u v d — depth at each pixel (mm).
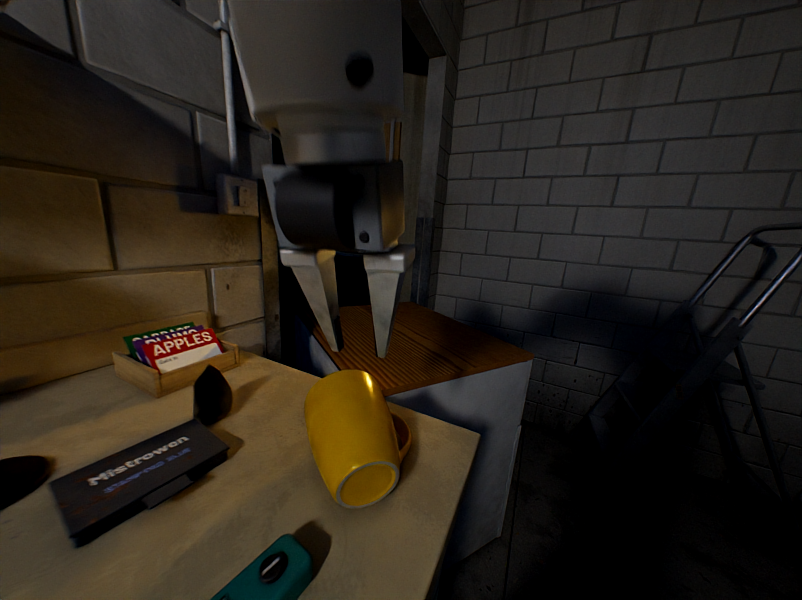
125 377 433
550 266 1661
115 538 223
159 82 492
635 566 1068
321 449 254
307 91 133
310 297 227
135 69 463
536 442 1697
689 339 1444
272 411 387
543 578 1010
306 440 339
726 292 1349
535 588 979
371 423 260
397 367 797
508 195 1691
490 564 1043
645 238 1449
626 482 1449
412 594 200
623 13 1333
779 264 1257
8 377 386
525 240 1695
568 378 1727
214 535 229
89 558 209
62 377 432
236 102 610
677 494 1397
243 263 689
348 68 131
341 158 157
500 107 1627
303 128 152
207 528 234
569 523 1216
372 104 144
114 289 484
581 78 1444
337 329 243
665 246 1417
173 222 544
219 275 638
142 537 225
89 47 416
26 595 186
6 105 362
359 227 171
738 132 1241
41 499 249
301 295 2608
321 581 204
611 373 1624
